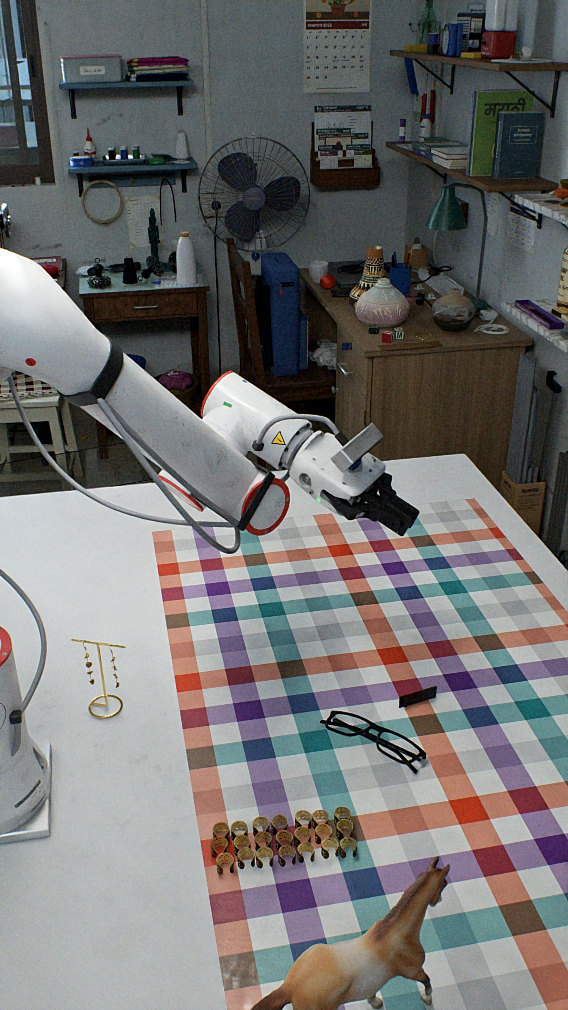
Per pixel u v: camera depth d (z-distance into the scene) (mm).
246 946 931
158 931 948
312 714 1239
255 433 1244
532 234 2849
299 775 1140
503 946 928
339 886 995
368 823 1072
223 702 1262
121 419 973
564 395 2749
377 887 993
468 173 2786
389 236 4048
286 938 939
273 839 1052
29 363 913
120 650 1367
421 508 1743
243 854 1027
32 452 3927
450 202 2959
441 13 3392
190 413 1068
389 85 3749
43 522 1709
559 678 1300
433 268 3407
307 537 1652
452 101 3375
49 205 3725
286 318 3329
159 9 3465
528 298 2923
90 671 1232
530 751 1173
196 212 3847
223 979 899
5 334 894
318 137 3777
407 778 1134
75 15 3422
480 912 964
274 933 944
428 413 2941
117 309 3552
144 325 4033
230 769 1150
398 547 1619
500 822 1071
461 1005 872
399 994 883
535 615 1435
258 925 953
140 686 1294
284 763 1159
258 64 3620
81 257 3846
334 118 3763
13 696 1017
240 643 1379
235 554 1603
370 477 1220
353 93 3738
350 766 1153
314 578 1533
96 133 3630
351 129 3792
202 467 1090
